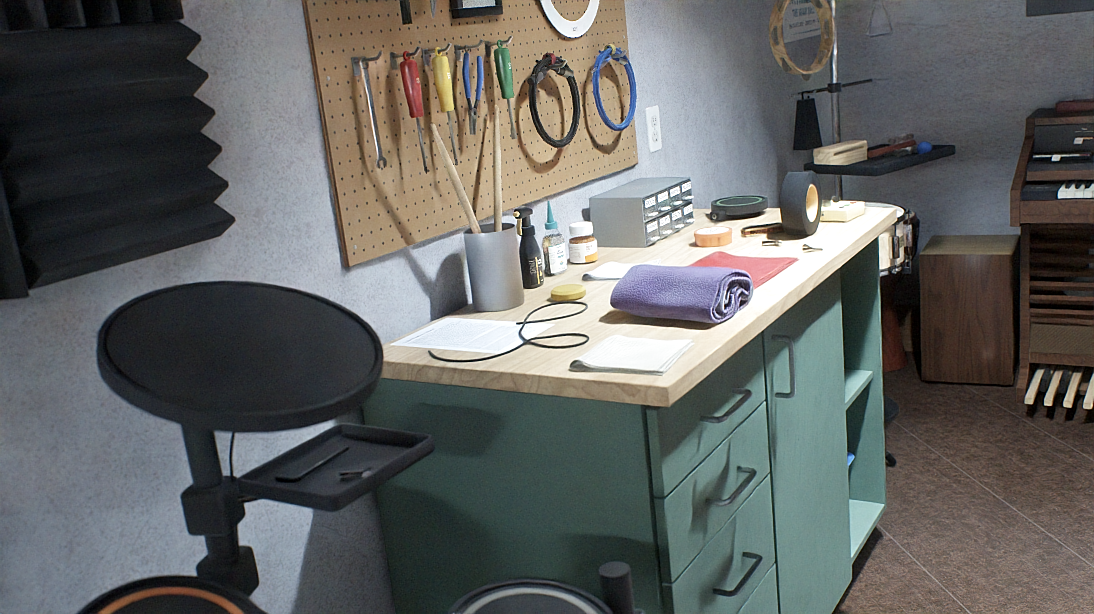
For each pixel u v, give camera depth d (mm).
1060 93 3660
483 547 1751
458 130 2013
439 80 1900
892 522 2849
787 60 3120
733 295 1768
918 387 3789
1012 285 3591
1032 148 3414
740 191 3264
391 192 1857
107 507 1414
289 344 1230
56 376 1342
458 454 1722
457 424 1705
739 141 3239
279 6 1633
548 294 2065
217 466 1331
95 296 1384
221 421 1079
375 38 1804
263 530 1653
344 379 1184
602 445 1566
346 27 1743
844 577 2366
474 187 2065
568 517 1638
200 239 1498
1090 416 3381
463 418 1695
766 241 2266
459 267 2055
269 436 1655
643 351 1627
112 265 1384
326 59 1707
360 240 1794
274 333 1247
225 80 1550
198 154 1452
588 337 1736
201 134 1494
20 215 1263
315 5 1681
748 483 1727
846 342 2657
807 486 2112
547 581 1296
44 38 1275
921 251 3735
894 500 2971
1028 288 3495
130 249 1367
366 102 1792
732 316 1769
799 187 2262
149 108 1410
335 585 1797
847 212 2405
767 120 3433
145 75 1387
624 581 1271
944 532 2767
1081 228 3376
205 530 1329
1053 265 3771
